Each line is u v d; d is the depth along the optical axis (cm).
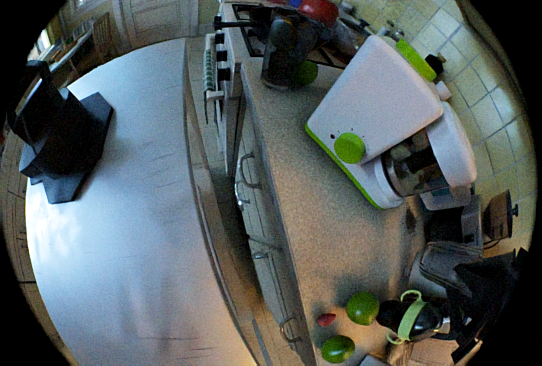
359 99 16.2
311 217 23.6
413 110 11.8
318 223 23.6
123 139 17.0
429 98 9.6
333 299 20.5
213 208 93.5
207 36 57.2
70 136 10.5
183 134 19.2
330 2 39.0
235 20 39.6
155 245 14.8
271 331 88.6
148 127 18.3
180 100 20.6
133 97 19.0
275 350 82.8
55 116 7.2
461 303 5.5
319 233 23.2
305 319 19.1
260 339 57.0
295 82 30.8
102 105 16.3
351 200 26.1
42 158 6.4
